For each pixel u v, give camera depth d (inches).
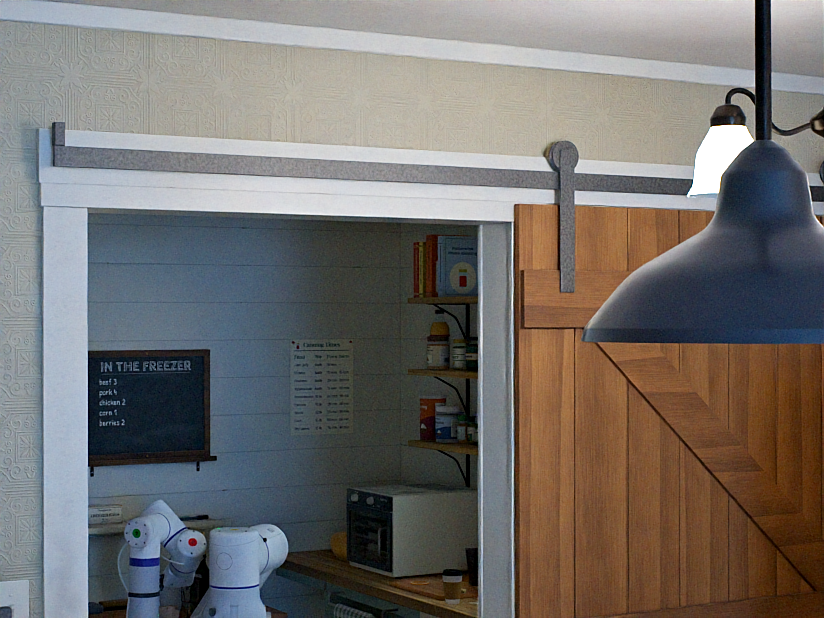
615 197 149.47
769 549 157.38
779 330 50.73
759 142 56.63
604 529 147.50
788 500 157.90
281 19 131.27
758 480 155.98
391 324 259.83
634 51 147.30
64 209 123.70
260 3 124.57
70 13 123.83
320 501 253.37
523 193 144.40
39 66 123.33
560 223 144.27
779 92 160.57
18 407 122.42
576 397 146.00
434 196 139.81
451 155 140.69
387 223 259.54
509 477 144.33
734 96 157.66
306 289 252.32
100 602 232.96
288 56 133.79
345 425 255.55
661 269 54.74
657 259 56.21
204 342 243.79
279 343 249.98
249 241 247.54
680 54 148.97
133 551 205.27
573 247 144.90
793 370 159.02
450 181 139.13
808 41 141.92
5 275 121.97
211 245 244.43
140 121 127.36
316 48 134.86
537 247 143.96
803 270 52.33
